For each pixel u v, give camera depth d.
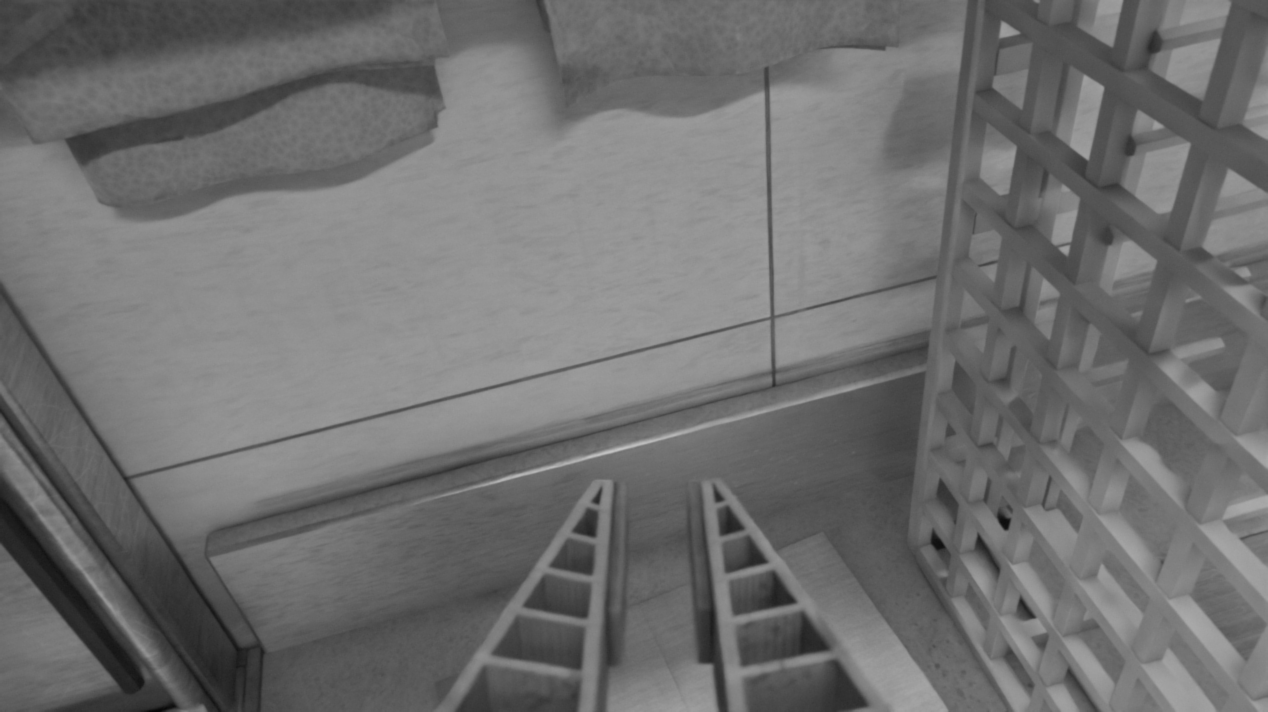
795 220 0.549
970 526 0.545
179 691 0.556
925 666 0.568
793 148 0.519
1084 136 0.564
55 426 0.467
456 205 0.490
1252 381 0.303
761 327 0.592
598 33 0.399
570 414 0.596
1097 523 0.408
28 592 0.505
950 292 0.489
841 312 0.601
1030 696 0.547
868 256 0.579
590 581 0.118
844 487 0.668
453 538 0.602
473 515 0.594
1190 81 0.559
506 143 0.476
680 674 0.575
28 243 0.447
